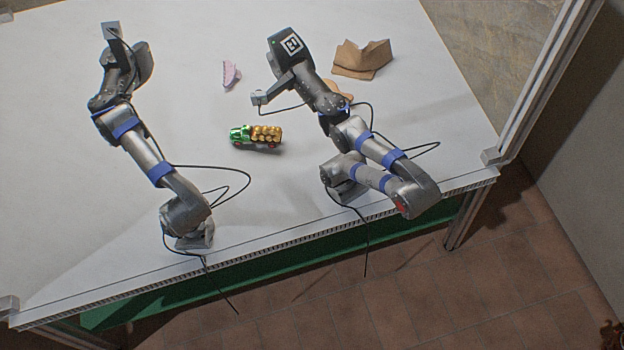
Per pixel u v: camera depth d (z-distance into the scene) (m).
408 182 0.959
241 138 1.437
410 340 1.876
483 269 1.986
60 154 1.491
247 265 1.808
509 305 1.914
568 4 0.926
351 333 1.901
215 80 1.589
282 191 1.387
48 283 1.301
